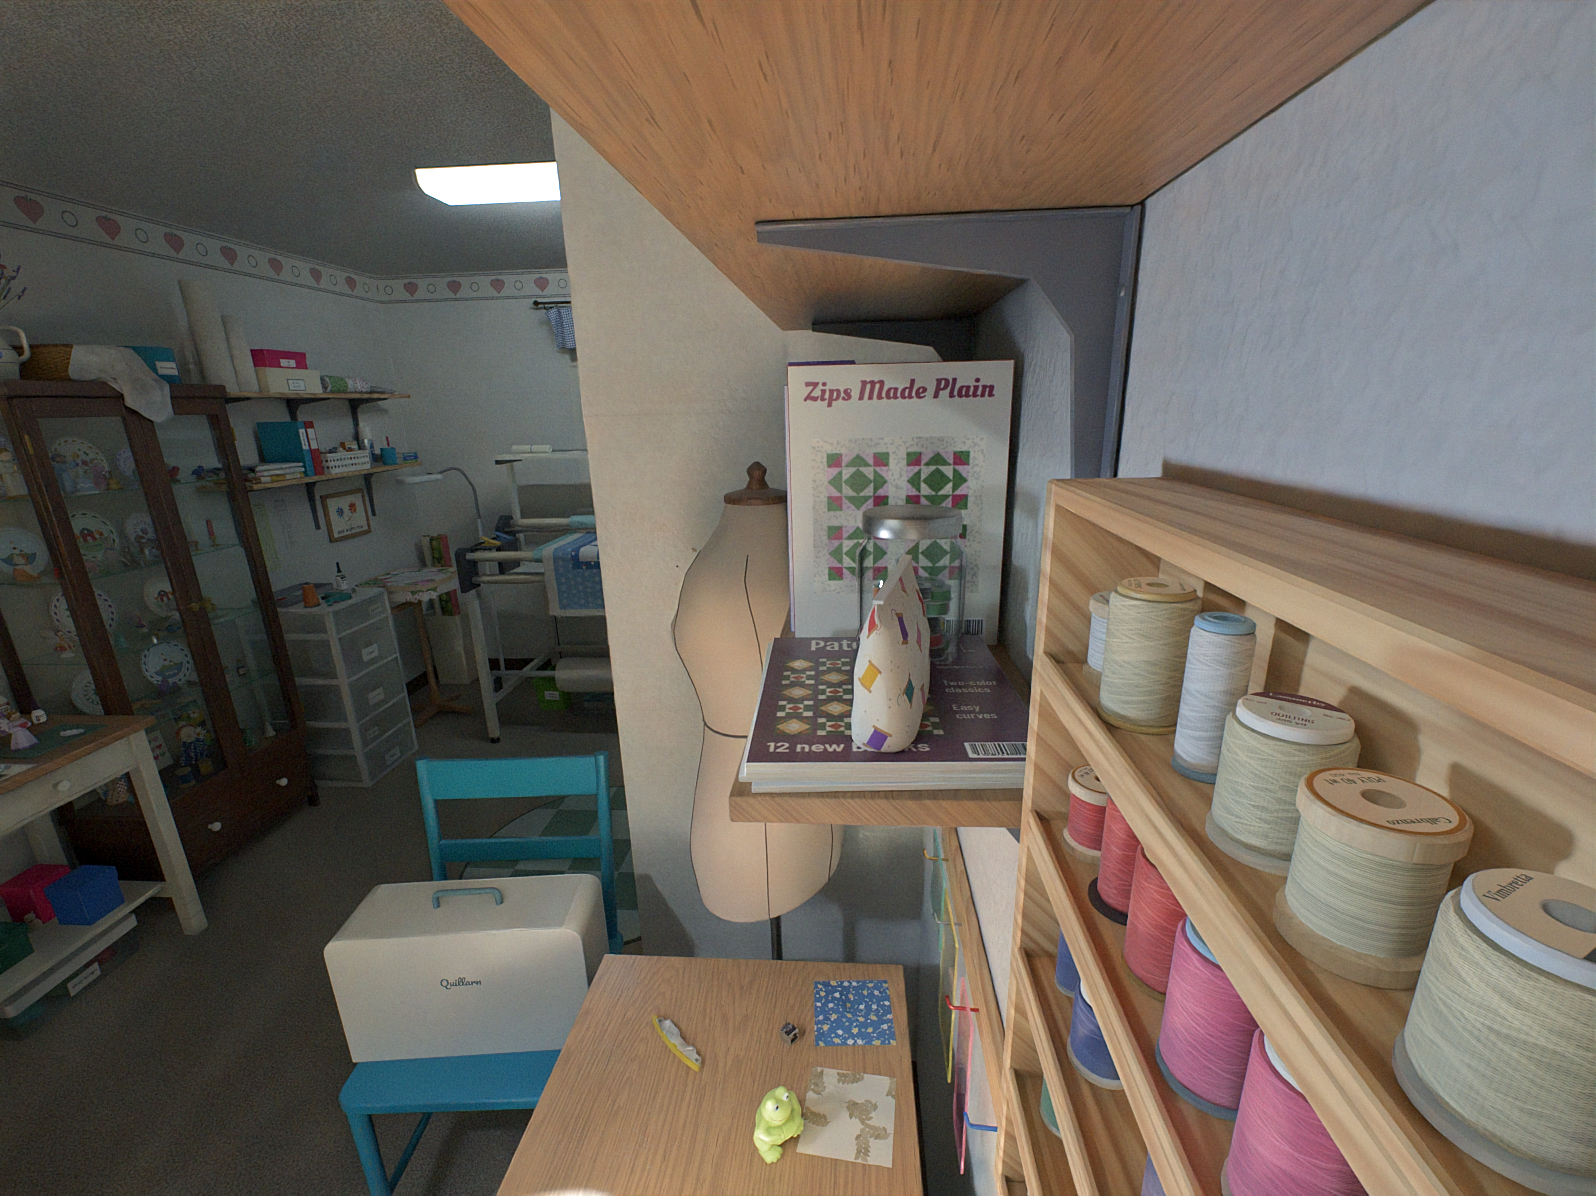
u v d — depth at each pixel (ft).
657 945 5.398
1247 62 0.663
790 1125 2.729
